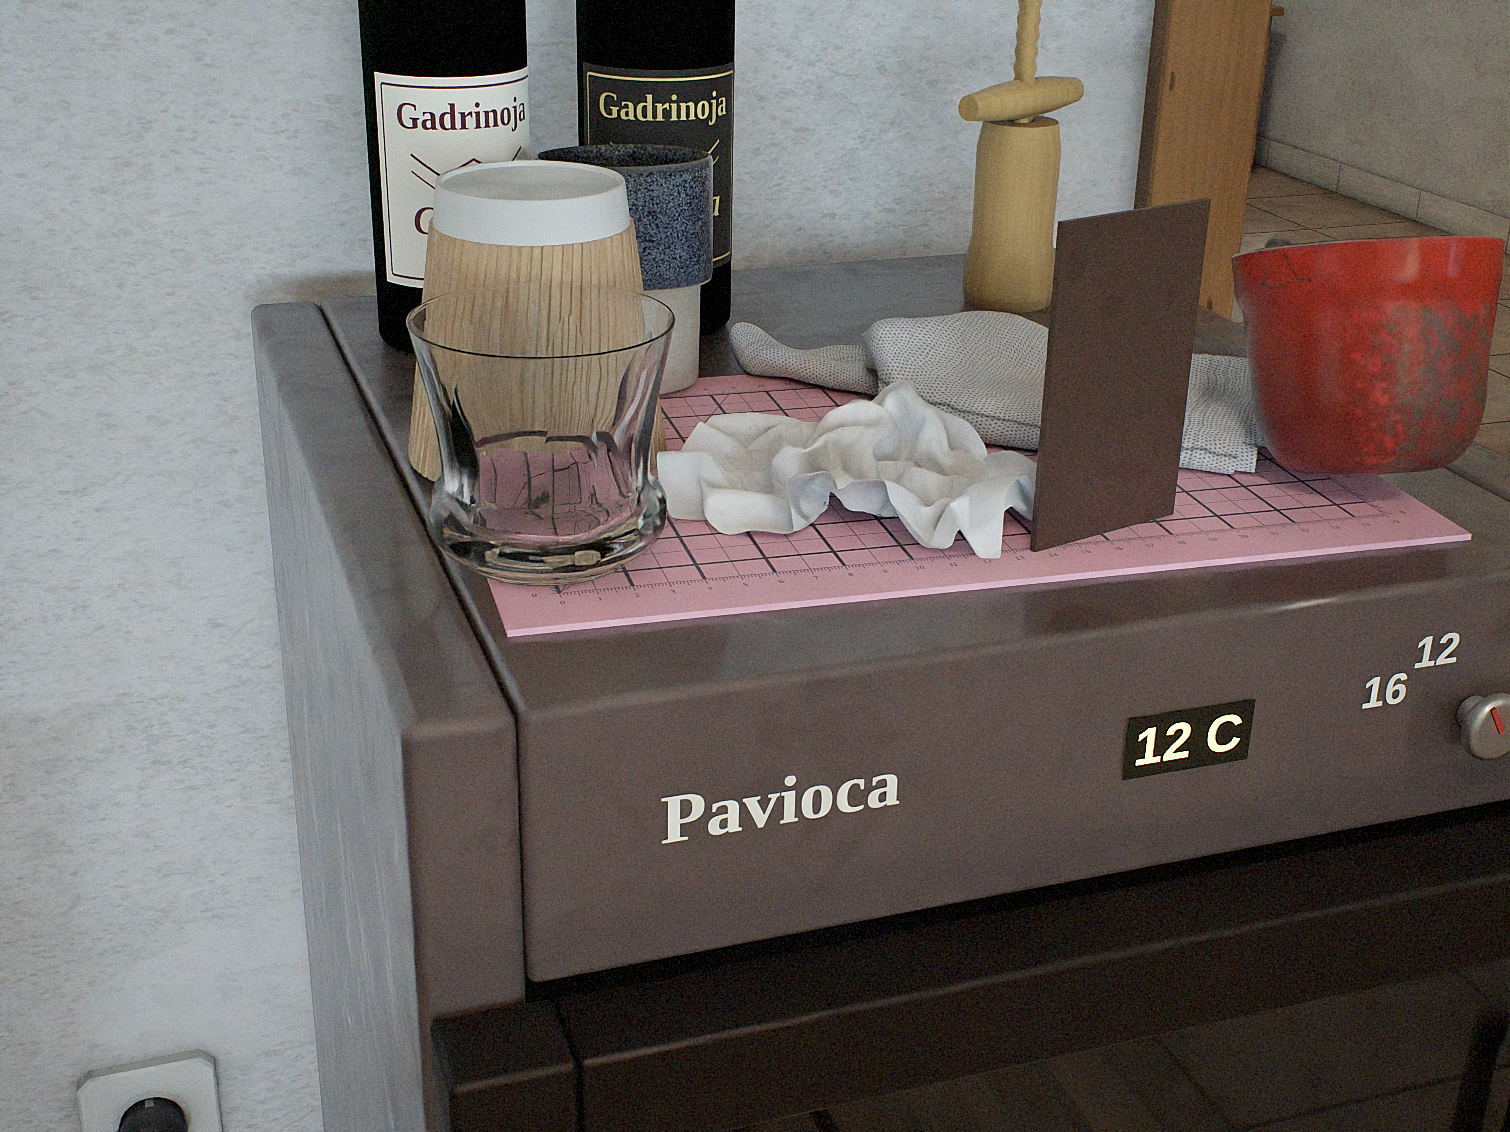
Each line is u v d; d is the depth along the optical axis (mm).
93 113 950
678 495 704
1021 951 625
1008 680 613
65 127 948
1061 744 631
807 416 801
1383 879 669
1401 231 4718
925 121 1102
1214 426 751
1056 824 644
